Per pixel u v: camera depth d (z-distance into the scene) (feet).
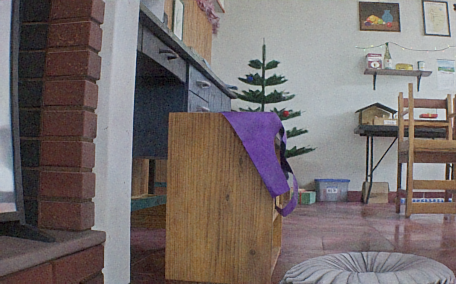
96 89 3.698
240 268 4.312
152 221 8.008
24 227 3.008
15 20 3.146
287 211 4.334
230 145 4.371
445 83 16.337
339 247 6.452
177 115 4.463
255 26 17.600
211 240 4.366
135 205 4.880
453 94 16.287
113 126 3.794
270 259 4.271
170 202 4.442
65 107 3.550
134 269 4.774
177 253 4.413
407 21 16.664
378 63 16.226
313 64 17.196
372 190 15.375
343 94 16.978
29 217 3.528
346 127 16.918
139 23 4.859
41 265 2.755
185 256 4.400
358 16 16.980
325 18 17.181
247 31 17.643
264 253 4.282
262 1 17.593
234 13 17.751
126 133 4.077
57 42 3.562
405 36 16.662
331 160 16.963
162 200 5.800
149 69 6.036
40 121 3.576
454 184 10.047
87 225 3.568
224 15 17.811
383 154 16.660
